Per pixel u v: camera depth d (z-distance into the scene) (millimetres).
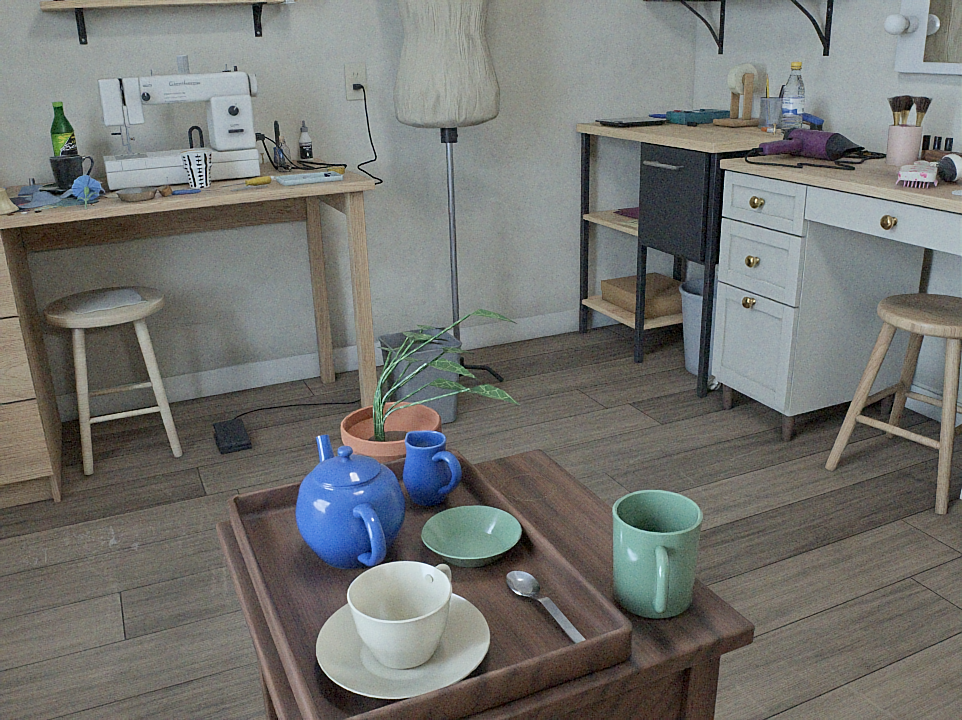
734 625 782
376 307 3054
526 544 900
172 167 2289
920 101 2195
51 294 2593
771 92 2948
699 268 3484
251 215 2695
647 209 2819
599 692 721
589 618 788
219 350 2866
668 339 3304
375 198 2928
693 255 2641
